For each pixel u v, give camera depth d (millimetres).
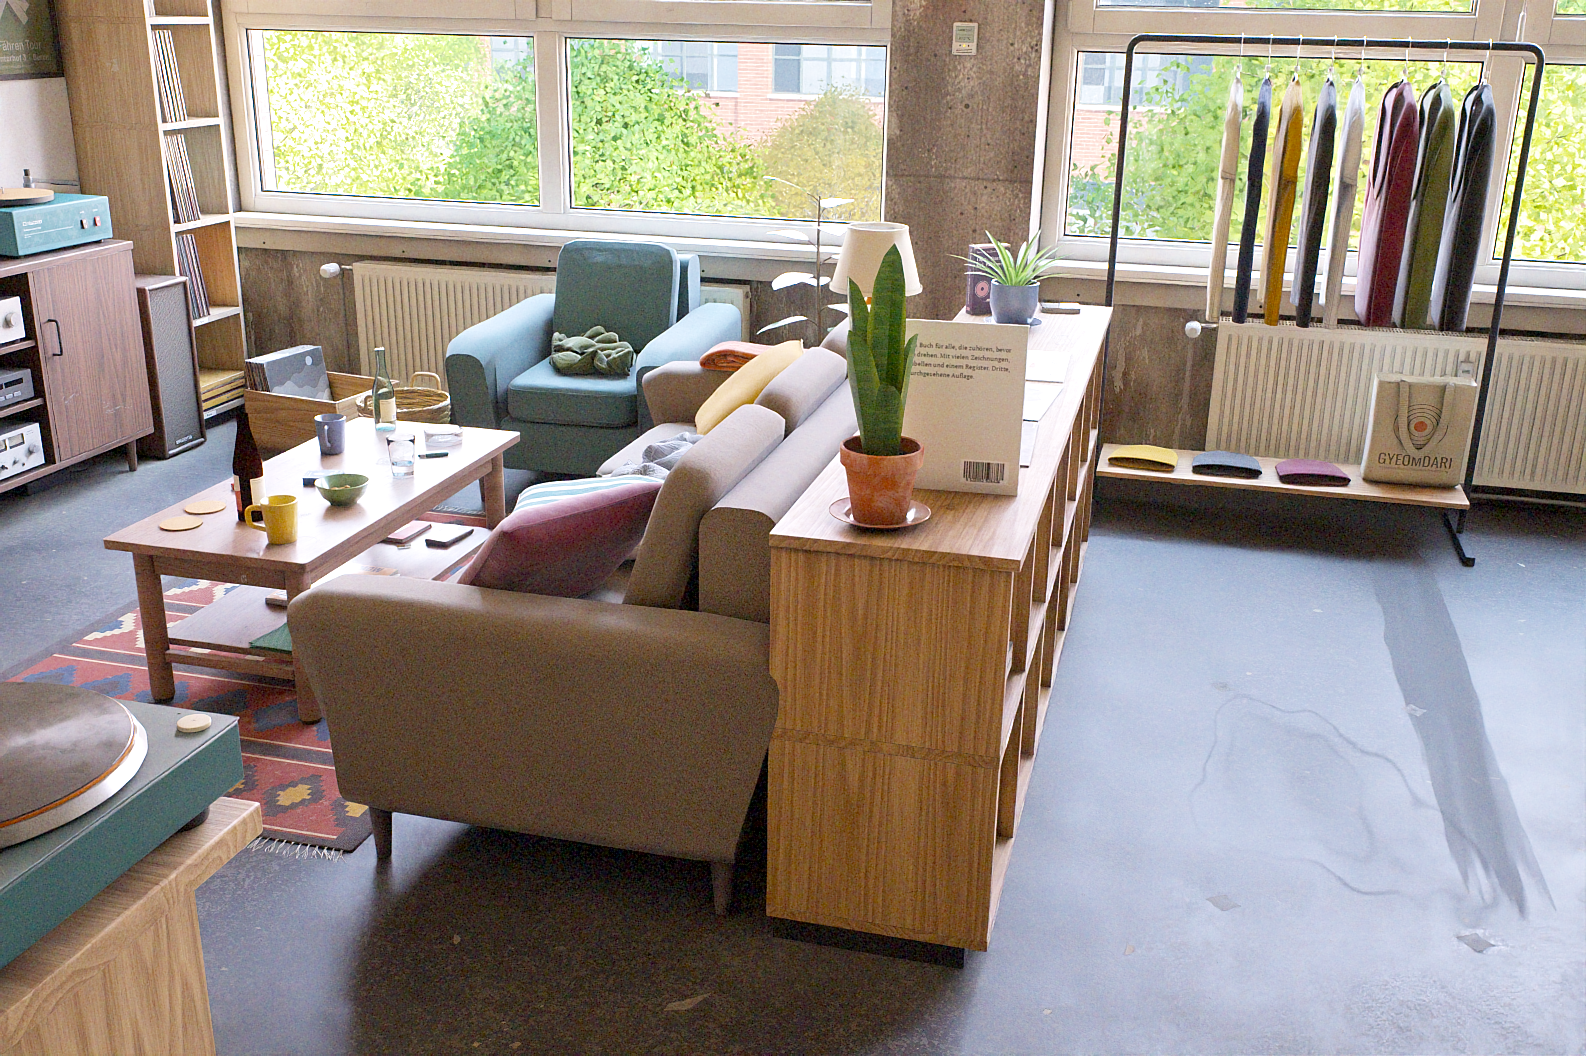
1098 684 3796
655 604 2770
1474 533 4950
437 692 2731
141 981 1396
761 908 2834
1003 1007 2568
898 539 2454
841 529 2495
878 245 4538
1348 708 3692
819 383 3386
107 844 1262
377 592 2751
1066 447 3409
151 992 1412
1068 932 2779
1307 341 5107
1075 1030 2514
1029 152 5002
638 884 2903
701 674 2582
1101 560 4644
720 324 5166
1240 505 5183
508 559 2741
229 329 5932
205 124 5578
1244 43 4565
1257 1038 2503
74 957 1223
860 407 2450
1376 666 3932
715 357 4438
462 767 2769
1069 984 2632
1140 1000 2593
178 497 5052
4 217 4658
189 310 5483
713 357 4436
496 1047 2446
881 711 2535
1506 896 2919
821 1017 2534
